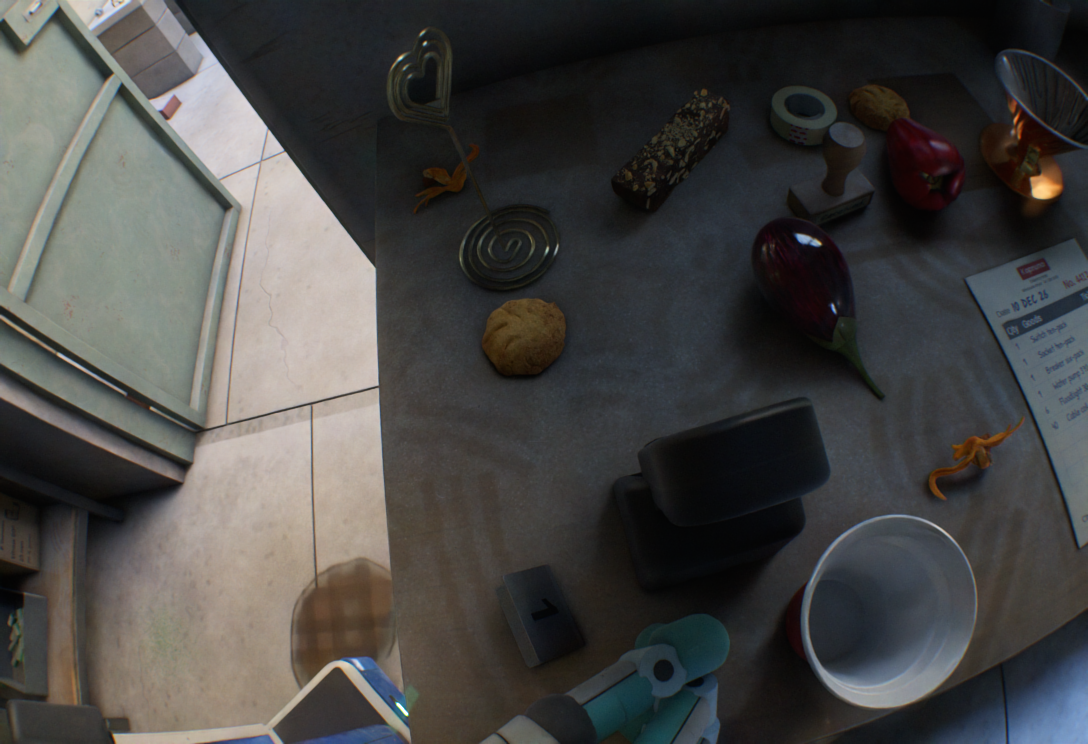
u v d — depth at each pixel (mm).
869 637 257
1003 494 274
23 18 853
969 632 170
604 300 397
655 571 228
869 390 326
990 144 370
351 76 514
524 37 506
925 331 331
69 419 1094
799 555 299
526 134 484
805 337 351
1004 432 267
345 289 1598
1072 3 389
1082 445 263
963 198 362
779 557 301
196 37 2835
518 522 346
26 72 931
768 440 143
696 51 488
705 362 361
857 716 250
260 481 1403
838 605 280
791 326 357
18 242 950
